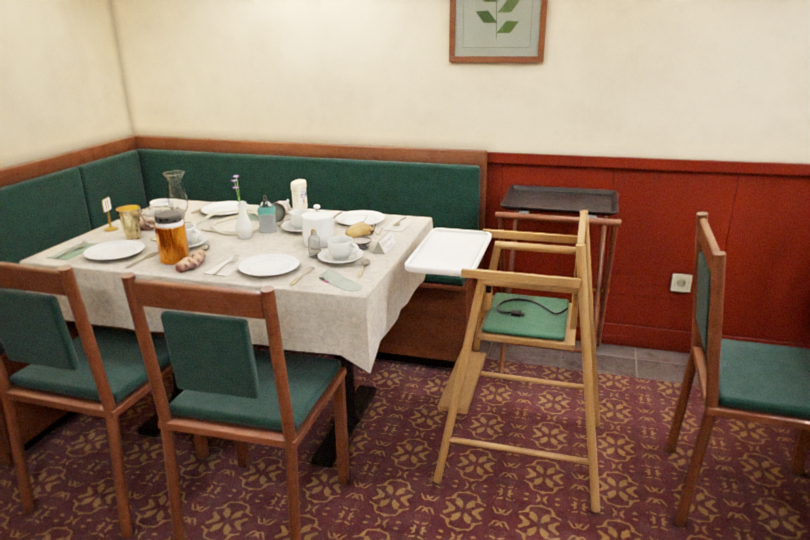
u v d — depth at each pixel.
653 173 2.834
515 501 2.156
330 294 1.891
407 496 2.183
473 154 2.967
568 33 2.729
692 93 2.683
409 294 2.319
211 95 3.279
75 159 3.049
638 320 3.088
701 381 2.009
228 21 3.117
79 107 3.115
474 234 2.327
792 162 2.675
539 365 2.979
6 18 2.706
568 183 2.948
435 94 2.969
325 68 3.068
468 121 2.972
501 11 2.760
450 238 2.293
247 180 3.280
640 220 2.920
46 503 2.185
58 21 2.958
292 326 1.962
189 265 2.055
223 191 3.341
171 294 1.619
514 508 2.126
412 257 2.090
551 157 2.912
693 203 2.834
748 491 2.196
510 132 2.938
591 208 2.632
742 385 1.920
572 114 2.838
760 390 1.894
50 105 2.952
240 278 2.006
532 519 2.080
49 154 2.969
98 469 2.341
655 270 2.982
